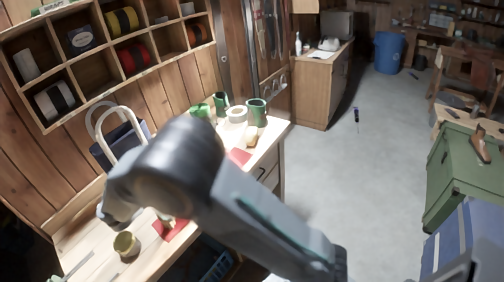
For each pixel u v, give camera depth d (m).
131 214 0.328
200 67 1.166
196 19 0.965
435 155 1.397
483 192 0.765
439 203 1.012
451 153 1.062
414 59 3.654
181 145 0.206
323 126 2.287
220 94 1.187
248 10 1.239
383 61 3.298
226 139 1.013
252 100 1.035
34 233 1.672
